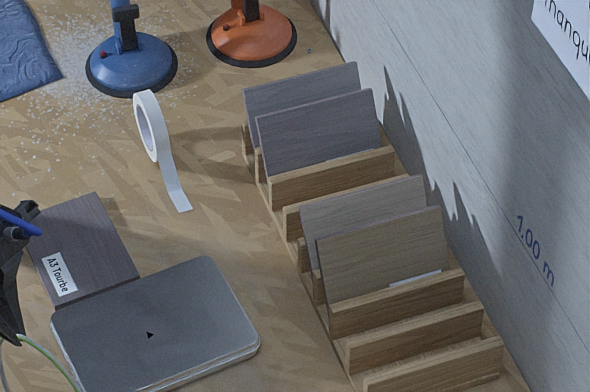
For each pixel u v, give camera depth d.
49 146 1.719
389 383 1.424
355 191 1.533
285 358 1.508
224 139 1.726
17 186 1.676
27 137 1.730
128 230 1.629
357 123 1.641
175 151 1.713
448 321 1.470
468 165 1.494
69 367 1.482
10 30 1.858
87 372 1.466
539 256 1.372
